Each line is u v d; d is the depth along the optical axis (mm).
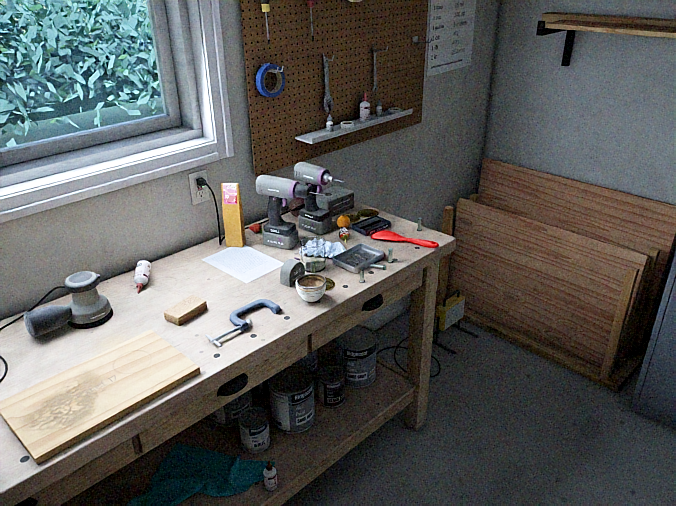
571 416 2553
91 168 1774
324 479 2273
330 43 2219
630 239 2740
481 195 3250
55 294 1794
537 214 3041
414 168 2912
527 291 2941
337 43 2244
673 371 2386
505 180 3119
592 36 2707
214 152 2023
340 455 2152
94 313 1632
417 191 2996
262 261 1967
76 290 1596
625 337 2690
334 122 2372
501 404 2624
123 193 1843
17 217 1624
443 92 2876
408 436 2463
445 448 2402
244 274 1891
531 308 2952
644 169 2743
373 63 2422
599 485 2231
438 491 2215
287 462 2037
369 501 2180
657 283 2708
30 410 1325
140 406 1355
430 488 2228
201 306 1691
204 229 2114
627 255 2539
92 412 1315
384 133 2620
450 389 2717
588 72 2774
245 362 1524
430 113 2856
